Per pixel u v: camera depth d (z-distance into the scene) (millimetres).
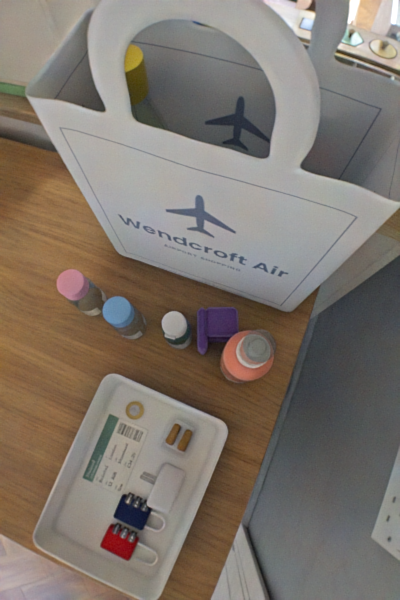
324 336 939
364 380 591
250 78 250
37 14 329
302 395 938
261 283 381
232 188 228
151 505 350
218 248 330
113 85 174
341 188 193
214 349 438
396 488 363
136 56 212
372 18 1562
